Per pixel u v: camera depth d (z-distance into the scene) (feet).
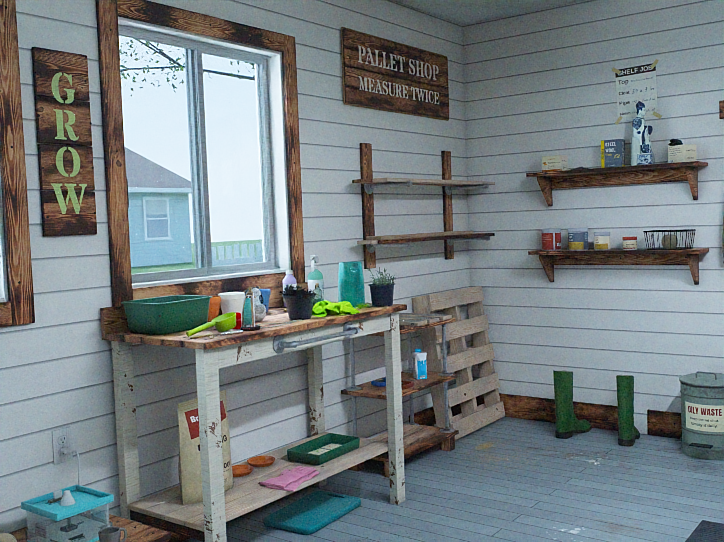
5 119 8.268
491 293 16.036
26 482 8.543
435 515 10.796
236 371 11.030
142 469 9.762
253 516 11.008
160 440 9.981
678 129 13.684
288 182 11.822
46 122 8.648
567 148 14.884
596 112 14.511
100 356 9.274
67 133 8.853
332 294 12.719
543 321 15.409
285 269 11.826
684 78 13.569
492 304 16.039
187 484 9.196
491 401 15.804
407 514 10.871
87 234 9.065
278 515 10.758
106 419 9.344
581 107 14.671
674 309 13.930
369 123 13.495
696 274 13.506
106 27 9.244
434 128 15.175
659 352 14.135
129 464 9.324
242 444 11.130
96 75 9.211
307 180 12.215
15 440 8.441
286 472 10.094
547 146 15.115
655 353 14.178
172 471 10.137
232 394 10.971
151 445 9.870
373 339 13.621
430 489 11.845
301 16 12.083
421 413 14.773
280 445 11.757
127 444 9.300
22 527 8.509
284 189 11.825
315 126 12.360
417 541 9.944
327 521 10.561
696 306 13.708
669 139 13.784
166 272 10.269
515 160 15.526
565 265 15.065
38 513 7.871
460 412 15.937
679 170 13.662
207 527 8.486
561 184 14.938
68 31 8.918
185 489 9.199
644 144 13.586
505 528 10.256
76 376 9.022
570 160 14.865
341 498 11.332
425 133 14.919
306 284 12.078
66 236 8.912
